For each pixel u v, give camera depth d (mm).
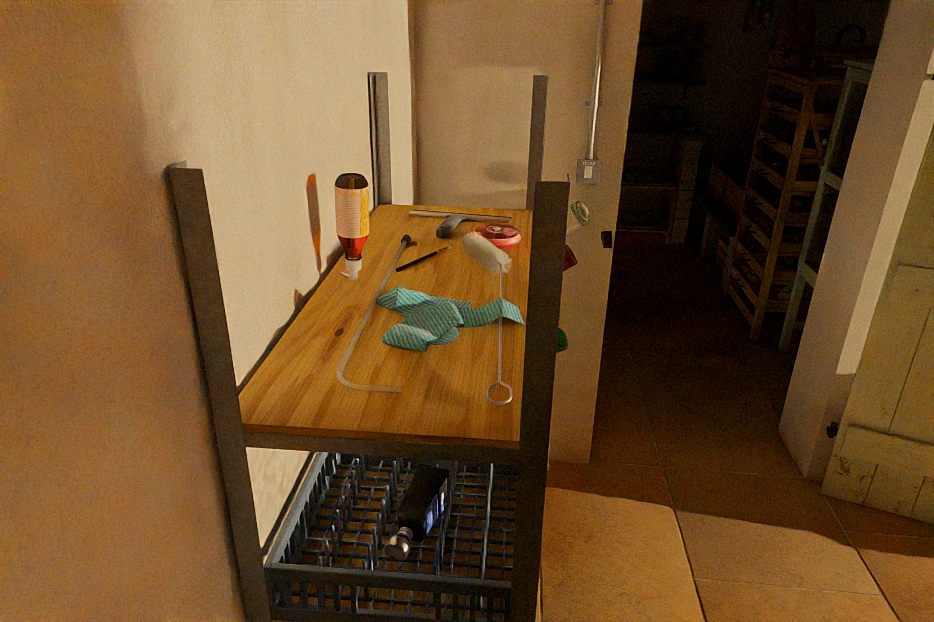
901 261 2257
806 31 3884
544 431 801
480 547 1200
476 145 2329
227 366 805
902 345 2355
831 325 2618
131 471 677
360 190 1174
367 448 840
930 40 2097
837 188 3163
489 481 1217
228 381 814
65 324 568
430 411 871
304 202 1167
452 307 1121
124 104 635
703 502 2651
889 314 2334
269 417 856
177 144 734
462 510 1285
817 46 3722
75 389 585
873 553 2428
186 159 754
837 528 2537
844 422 2541
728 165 4967
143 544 708
